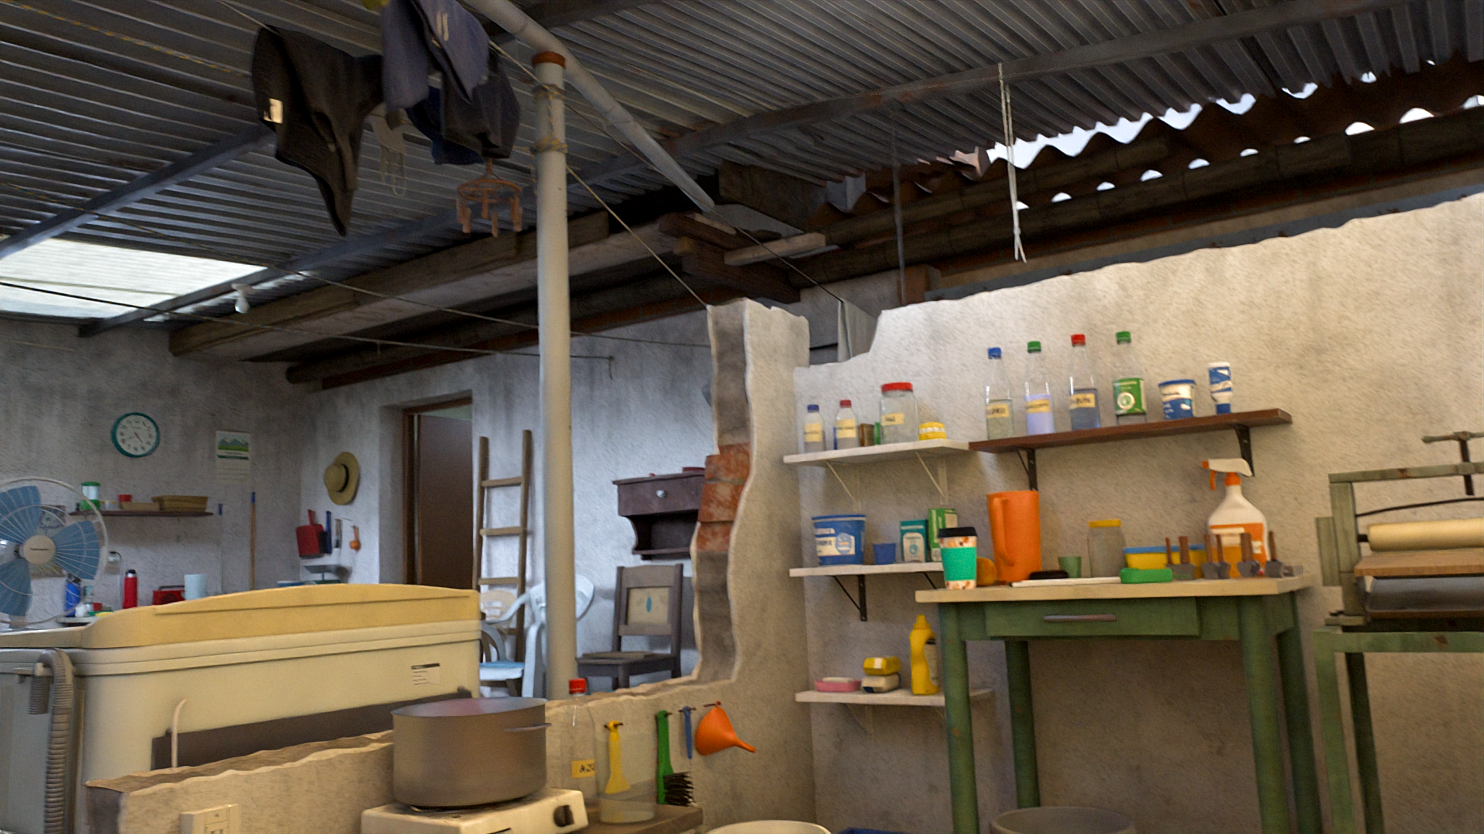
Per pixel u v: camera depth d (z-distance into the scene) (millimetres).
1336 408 2399
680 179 4083
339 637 2203
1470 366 2267
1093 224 4661
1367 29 3433
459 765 1737
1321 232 2447
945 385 2928
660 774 2473
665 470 5880
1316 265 2446
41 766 1948
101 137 3631
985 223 4681
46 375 6432
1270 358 2483
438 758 1740
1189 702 2515
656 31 3138
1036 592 2244
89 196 4306
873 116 4228
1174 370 2599
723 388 3070
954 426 2903
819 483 3120
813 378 3163
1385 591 1902
